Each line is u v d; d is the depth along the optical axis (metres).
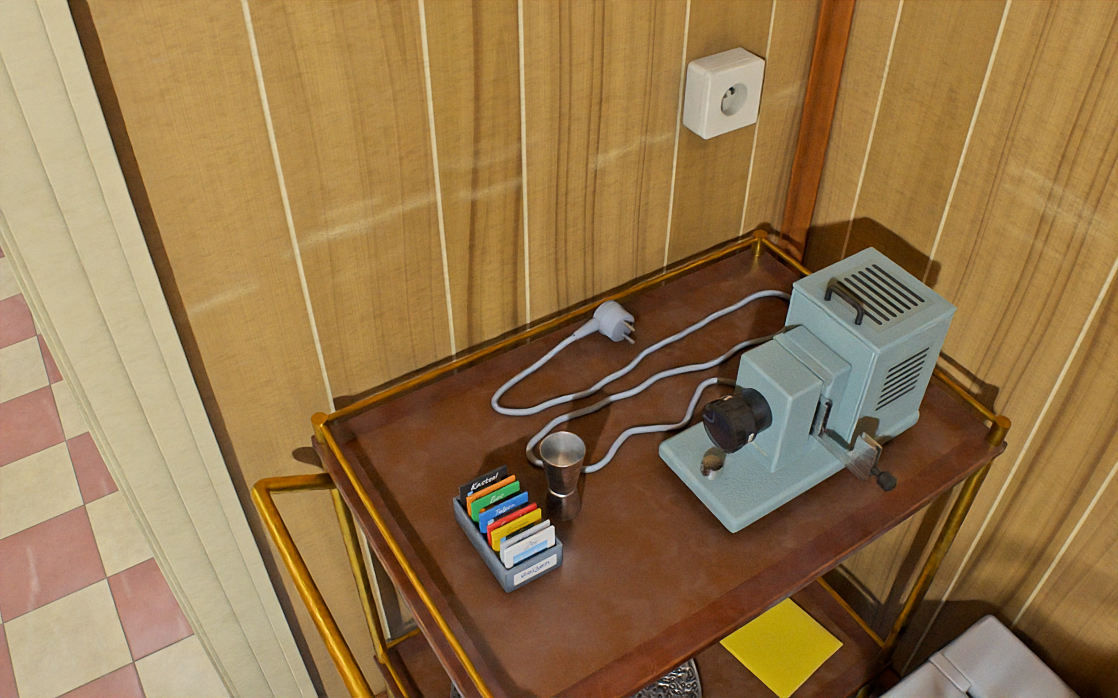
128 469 0.896
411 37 0.805
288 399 0.976
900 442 0.948
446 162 0.908
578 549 0.858
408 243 0.942
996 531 1.146
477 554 0.855
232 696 1.344
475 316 1.057
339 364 0.987
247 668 1.193
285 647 1.193
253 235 0.836
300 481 0.934
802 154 1.200
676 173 1.098
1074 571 1.052
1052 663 1.133
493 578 0.835
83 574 1.665
